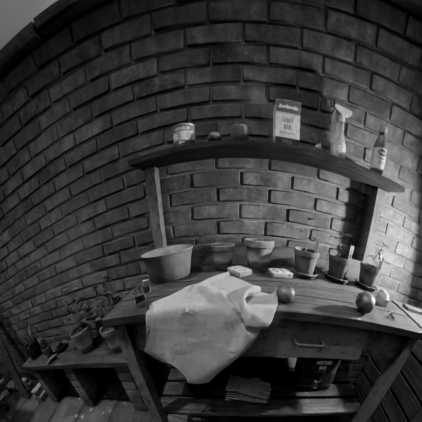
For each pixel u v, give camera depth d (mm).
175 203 674
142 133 440
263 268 693
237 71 298
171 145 494
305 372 882
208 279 612
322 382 929
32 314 965
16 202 453
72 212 605
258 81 320
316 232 737
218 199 676
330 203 631
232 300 480
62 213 590
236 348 517
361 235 699
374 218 579
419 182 427
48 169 418
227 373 1073
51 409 1231
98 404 1295
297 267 675
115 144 447
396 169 432
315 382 927
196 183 619
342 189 573
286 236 768
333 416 1211
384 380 649
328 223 695
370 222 602
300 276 673
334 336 524
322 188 593
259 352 579
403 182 461
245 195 657
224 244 718
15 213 487
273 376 1053
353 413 918
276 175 586
